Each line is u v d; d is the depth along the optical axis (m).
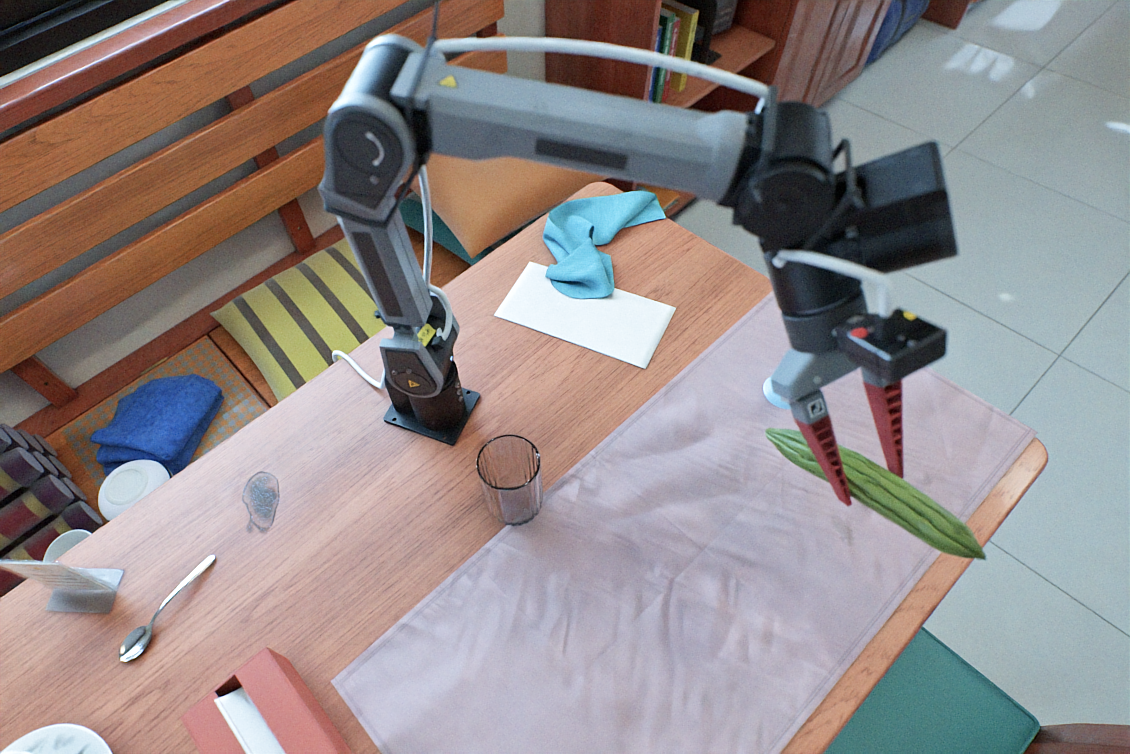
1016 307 1.717
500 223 1.189
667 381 0.794
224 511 0.751
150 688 0.652
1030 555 1.377
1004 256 1.811
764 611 0.640
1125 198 1.887
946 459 0.709
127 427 1.138
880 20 1.996
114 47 0.941
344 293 1.209
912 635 0.620
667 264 0.896
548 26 1.518
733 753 0.578
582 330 0.845
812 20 1.701
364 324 1.174
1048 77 2.207
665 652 0.628
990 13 2.432
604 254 0.900
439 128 0.421
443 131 0.423
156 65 0.991
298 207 1.339
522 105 0.408
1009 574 1.360
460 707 0.617
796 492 0.703
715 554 0.675
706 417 0.762
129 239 1.172
